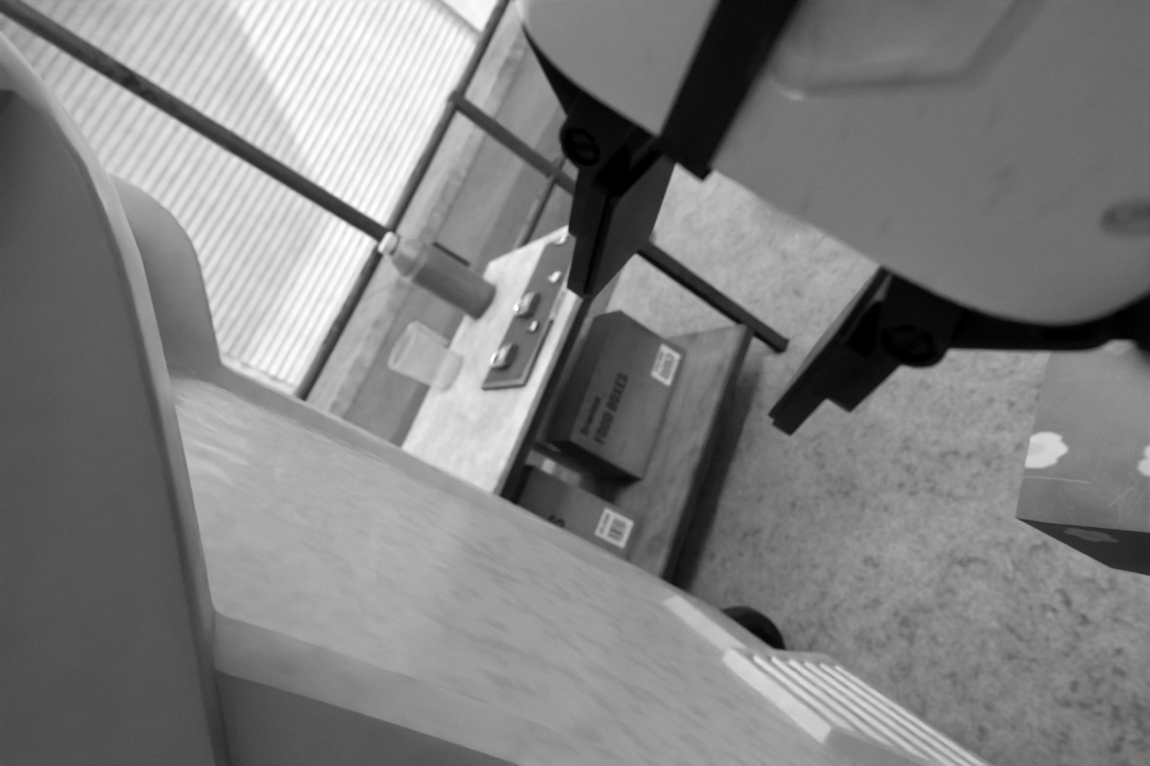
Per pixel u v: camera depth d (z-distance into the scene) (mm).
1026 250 97
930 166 96
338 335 2027
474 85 6591
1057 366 385
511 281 1802
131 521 184
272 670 228
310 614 343
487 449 1426
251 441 643
